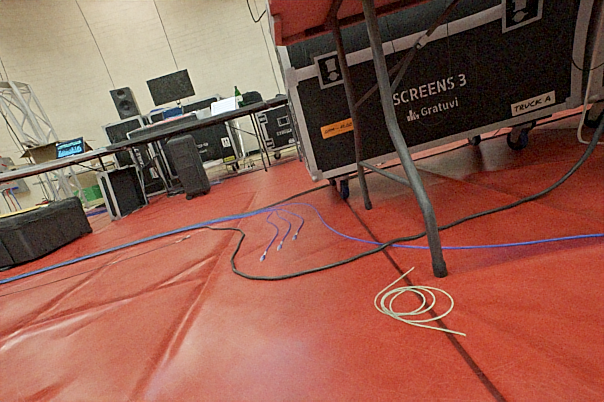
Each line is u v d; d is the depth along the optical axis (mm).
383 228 1081
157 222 2420
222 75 7888
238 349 673
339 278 837
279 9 917
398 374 503
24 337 1061
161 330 840
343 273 857
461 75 1357
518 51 1344
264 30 7678
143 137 3550
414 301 664
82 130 8140
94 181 8431
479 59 1346
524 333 517
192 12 7575
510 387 442
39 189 8461
